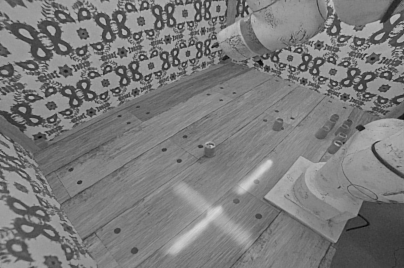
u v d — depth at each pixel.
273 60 0.862
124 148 0.577
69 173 0.506
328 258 0.347
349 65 0.650
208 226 0.407
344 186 0.216
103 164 0.532
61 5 0.421
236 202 0.449
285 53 0.796
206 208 0.439
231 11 0.792
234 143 0.589
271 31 0.237
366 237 1.031
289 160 0.538
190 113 0.697
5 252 0.205
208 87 0.830
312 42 0.686
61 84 0.531
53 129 0.595
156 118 0.679
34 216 0.299
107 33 0.532
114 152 0.565
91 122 0.669
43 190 0.416
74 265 0.281
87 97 0.621
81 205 0.437
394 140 0.149
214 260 0.353
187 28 0.726
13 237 0.228
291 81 0.873
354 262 0.942
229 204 0.446
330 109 0.720
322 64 0.718
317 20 0.209
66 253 0.290
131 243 0.376
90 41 0.513
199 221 0.416
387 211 1.143
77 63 0.527
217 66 0.993
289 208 0.418
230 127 0.641
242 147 0.577
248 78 0.894
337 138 0.559
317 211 0.389
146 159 0.546
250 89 0.819
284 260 0.348
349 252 0.976
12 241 0.222
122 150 0.571
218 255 0.360
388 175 0.160
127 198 0.456
